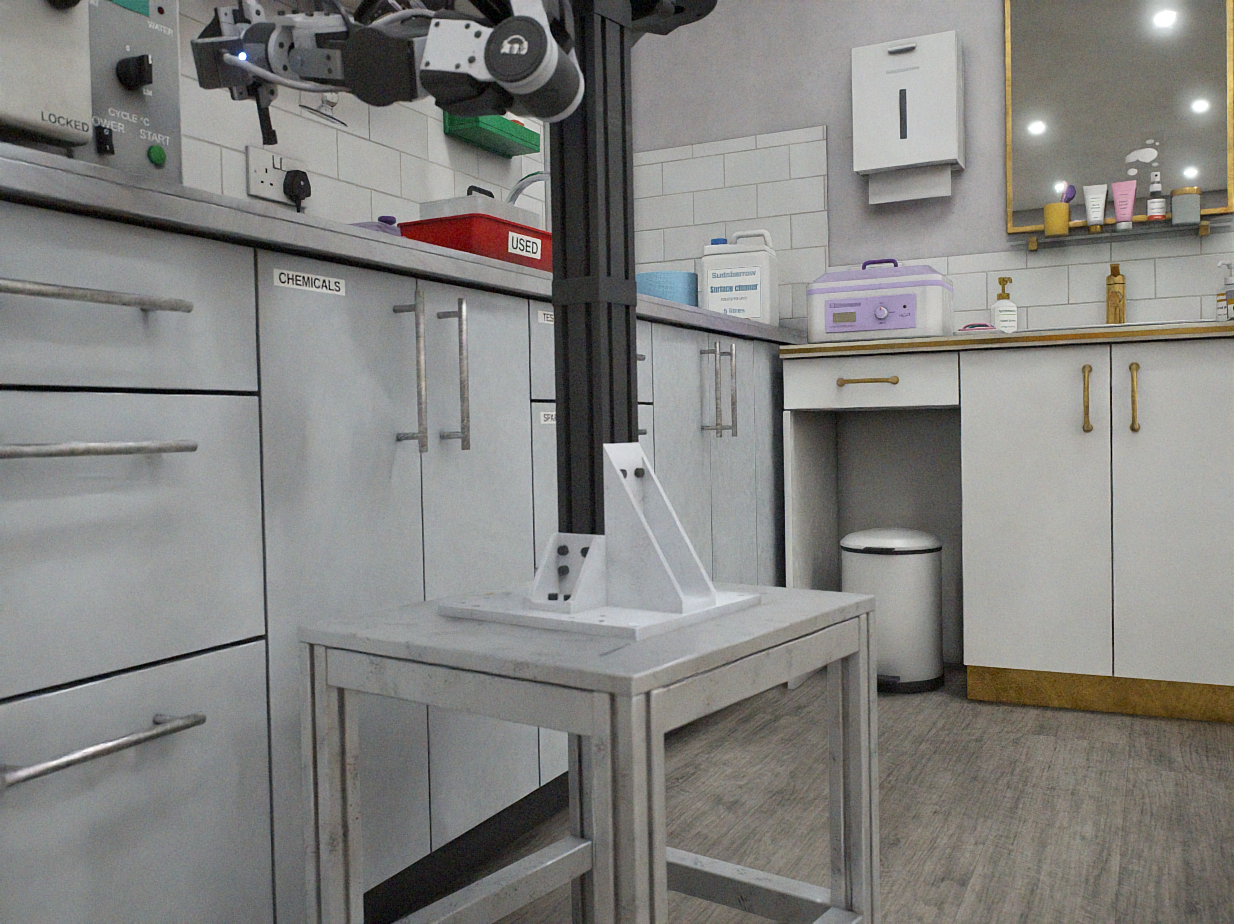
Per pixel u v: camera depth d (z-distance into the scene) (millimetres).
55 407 936
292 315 1194
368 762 1304
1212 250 2629
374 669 986
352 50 933
